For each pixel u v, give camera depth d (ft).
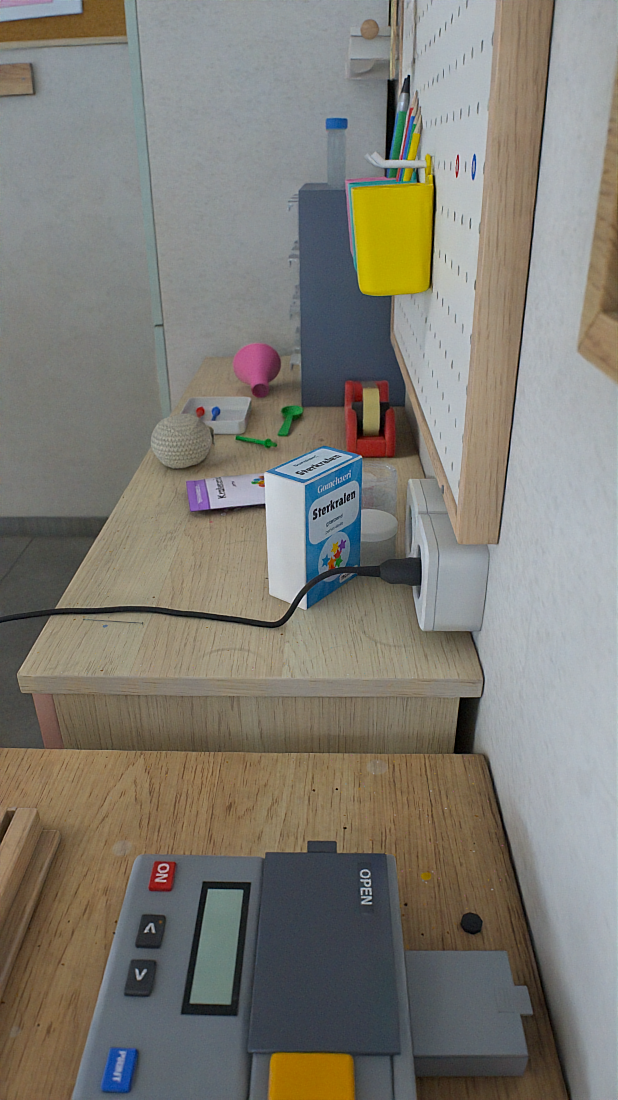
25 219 6.747
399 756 1.693
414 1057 1.054
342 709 1.799
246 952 1.134
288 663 1.791
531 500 1.345
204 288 4.409
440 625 1.782
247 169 4.102
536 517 1.312
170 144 4.050
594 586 1.021
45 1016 1.169
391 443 2.934
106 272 6.956
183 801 1.581
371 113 3.955
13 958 1.243
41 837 1.462
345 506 1.997
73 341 7.265
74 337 7.247
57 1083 1.077
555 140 1.172
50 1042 1.132
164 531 2.421
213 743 1.860
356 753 1.863
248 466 2.910
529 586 1.358
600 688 0.995
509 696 1.503
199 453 2.831
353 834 1.499
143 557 2.268
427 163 1.976
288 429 3.242
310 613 1.983
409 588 2.090
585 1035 1.015
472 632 1.898
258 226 4.241
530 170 1.263
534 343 1.318
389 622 1.941
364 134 4.005
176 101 3.949
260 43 3.812
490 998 1.122
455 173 1.660
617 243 0.777
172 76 3.893
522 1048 1.053
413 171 2.367
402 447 3.076
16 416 7.636
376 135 4.005
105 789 1.612
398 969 1.106
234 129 4.008
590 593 1.037
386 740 1.841
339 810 1.555
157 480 2.799
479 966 1.170
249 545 2.328
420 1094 1.062
